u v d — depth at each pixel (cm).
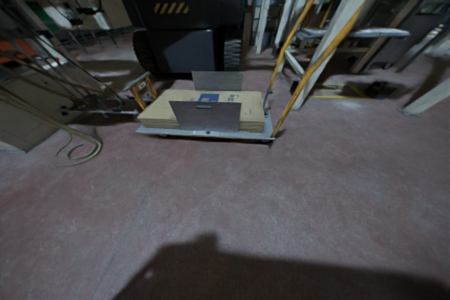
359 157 94.3
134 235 65.9
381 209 71.0
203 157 97.8
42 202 78.2
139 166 93.8
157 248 62.2
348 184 80.9
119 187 83.4
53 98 117.4
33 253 62.1
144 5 124.2
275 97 154.7
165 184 84.0
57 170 93.3
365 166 89.2
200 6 121.2
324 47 87.9
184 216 71.2
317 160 93.4
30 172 92.7
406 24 151.1
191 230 66.7
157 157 98.9
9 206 77.1
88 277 56.1
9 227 69.7
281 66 195.8
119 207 75.2
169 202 76.4
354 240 62.3
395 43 172.5
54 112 119.0
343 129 114.5
